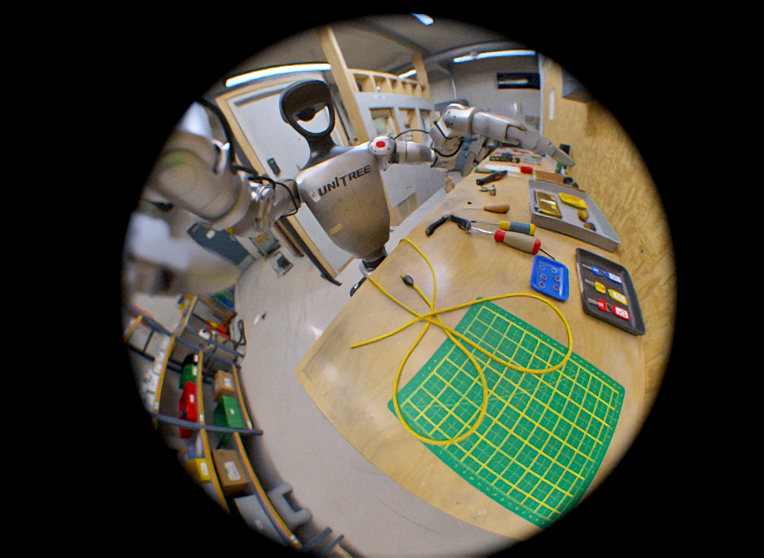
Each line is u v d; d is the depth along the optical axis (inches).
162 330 20.51
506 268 10.10
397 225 86.47
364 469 24.68
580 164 12.57
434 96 90.08
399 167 69.25
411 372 7.80
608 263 6.50
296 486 21.04
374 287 12.35
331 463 26.21
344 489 21.18
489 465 3.91
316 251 59.47
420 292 10.50
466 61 46.57
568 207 12.53
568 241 9.74
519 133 4.56
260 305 80.16
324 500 18.74
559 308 7.11
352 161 10.85
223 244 110.72
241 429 26.36
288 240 91.92
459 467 4.25
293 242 97.19
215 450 14.15
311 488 21.03
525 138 4.53
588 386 4.00
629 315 4.29
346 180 11.29
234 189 3.02
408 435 5.82
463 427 5.39
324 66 29.68
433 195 105.72
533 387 5.35
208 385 37.12
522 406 5.05
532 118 63.03
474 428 5.10
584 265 7.69
